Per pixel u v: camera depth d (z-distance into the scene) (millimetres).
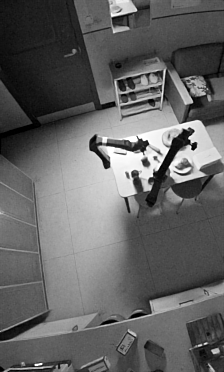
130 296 2087
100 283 2161
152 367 1155
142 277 2145
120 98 2680
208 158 1682
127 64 2289
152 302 1828
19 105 2556
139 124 2860
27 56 2008
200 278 2083
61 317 2066
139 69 2216
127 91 2451
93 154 2754
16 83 2268
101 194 2532
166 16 1945
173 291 2064
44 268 2271
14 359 1225
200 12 1949
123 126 2874
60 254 2313
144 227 2335
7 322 1391
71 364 1177
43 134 2962
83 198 2536
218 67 2430
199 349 1133
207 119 2787
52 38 1902
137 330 1247
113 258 2244
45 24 1755
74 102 2772
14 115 2703
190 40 2266
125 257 2236
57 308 2103
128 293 2100
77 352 1225
